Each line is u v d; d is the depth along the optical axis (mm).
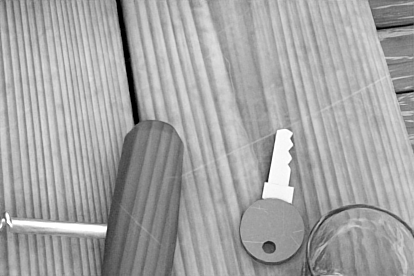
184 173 359
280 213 348
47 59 381
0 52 382
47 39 386
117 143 364
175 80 378
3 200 352
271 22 392
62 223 335
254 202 354
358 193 356
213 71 380
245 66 382
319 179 359
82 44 385
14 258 342
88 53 383
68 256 343
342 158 363
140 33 388
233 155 363
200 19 392
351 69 382
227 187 356
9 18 390
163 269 320
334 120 371
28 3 394
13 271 340
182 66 381
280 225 346
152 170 332
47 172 358
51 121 368
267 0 397
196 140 365
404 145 366
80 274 340
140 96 374
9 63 380
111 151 363
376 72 382
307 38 389
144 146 337
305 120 371
